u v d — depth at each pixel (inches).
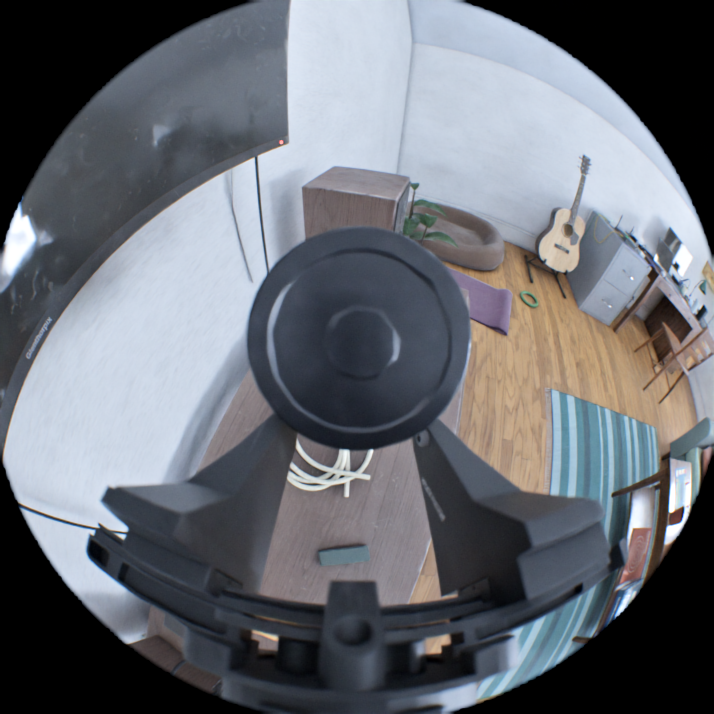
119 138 3.45
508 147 50.59
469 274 62.38
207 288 16.73
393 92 37.38
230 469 2.52
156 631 6.17
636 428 37.51
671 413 38.86
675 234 26.94
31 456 3.72
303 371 2.93
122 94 2.06
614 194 40.76
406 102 49.97
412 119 54.49
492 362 47.24
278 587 11.65
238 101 7.33
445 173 66.55
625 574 12.94
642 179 27.65
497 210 69.75
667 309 47.15
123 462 11.08
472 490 2.33
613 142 26.51
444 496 2.86
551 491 32.37
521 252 73.64
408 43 28.77
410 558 13.33
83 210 3.75
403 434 3.07
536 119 38.05
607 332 56.30
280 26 4.64
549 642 12.69
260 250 21.77
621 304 50.05
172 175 6.84
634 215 40.18
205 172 8.47
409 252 2.74
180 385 16.42
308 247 2.68
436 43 28.05
